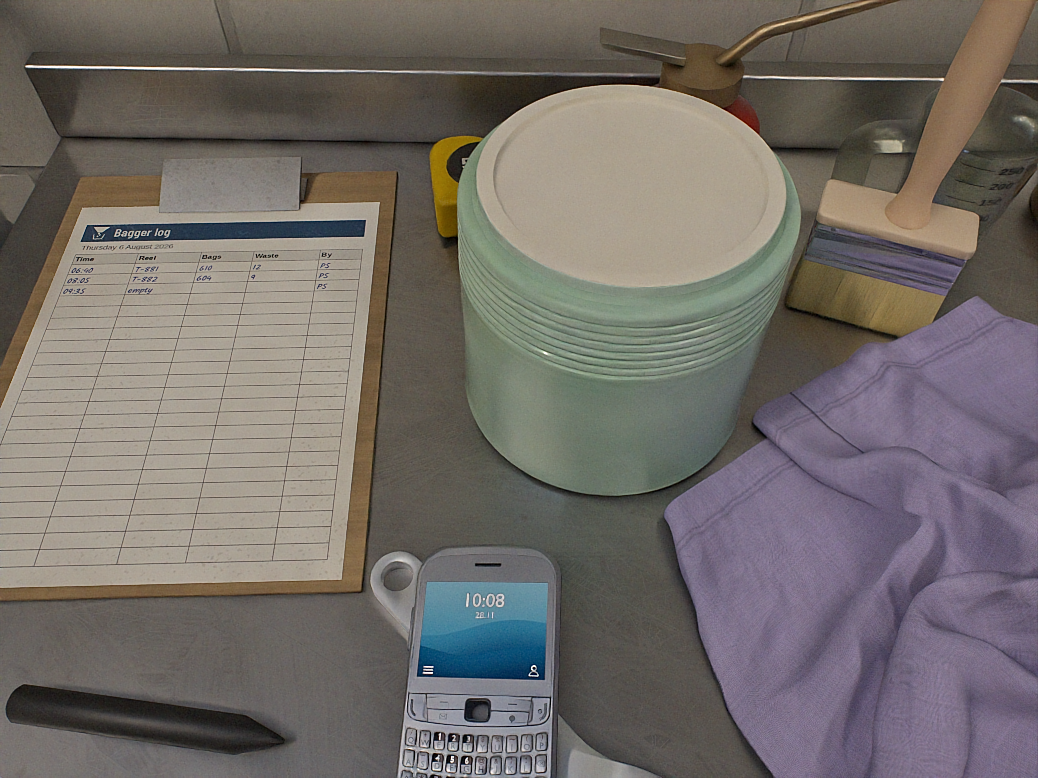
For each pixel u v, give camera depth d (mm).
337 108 613
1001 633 379
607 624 415
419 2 584
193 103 613
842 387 496
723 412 430
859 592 407
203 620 417
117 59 597
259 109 615
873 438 475
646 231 368
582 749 370
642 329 350
